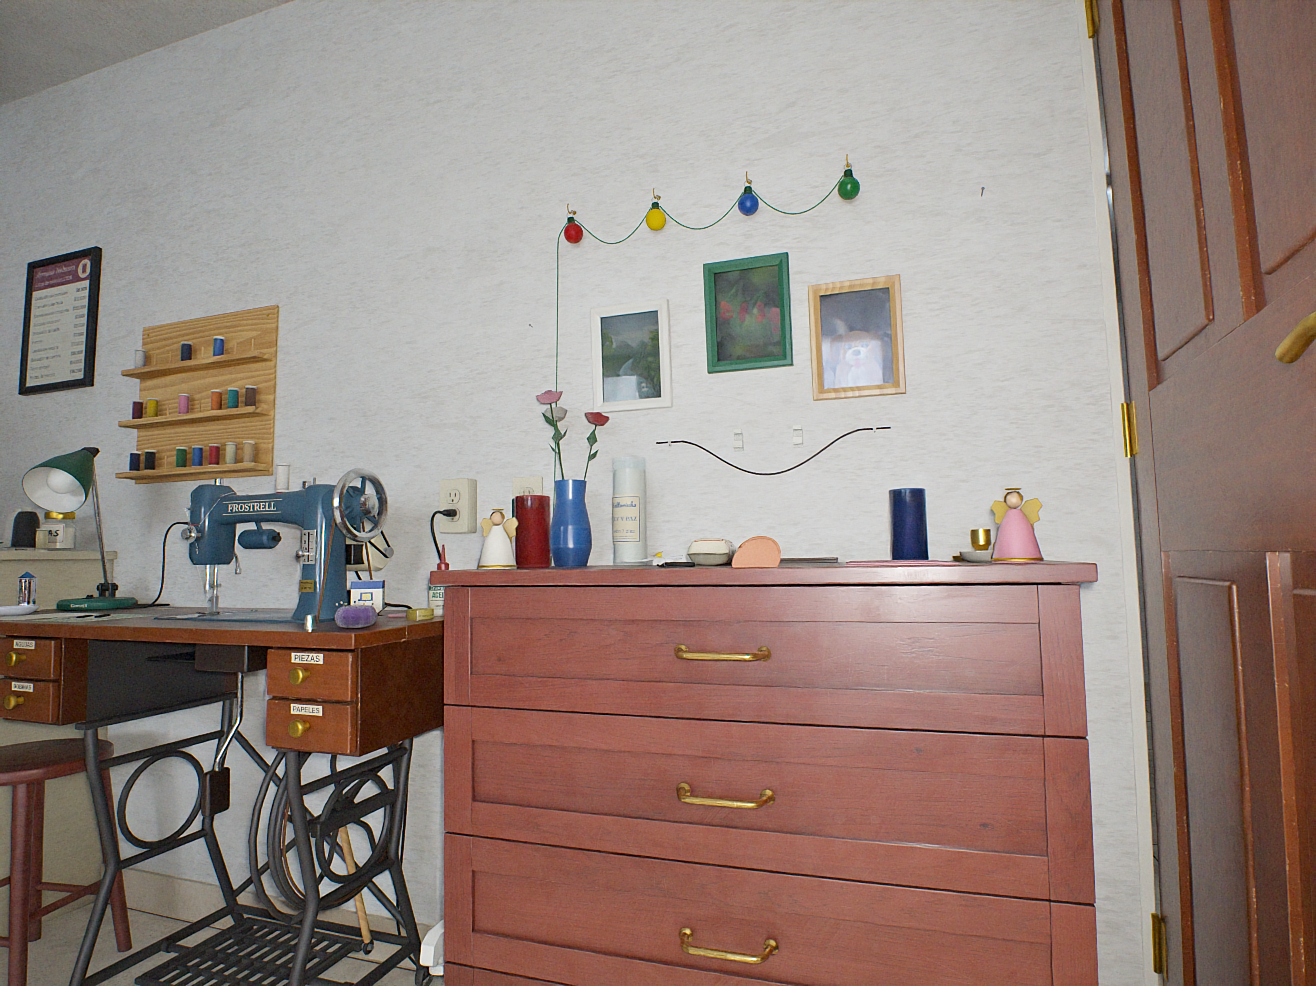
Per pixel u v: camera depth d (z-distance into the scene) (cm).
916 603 88.6
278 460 174.5
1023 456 123.5
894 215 133.4
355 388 168.9
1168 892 106.8
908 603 88.9
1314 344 61.0
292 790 115.1
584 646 102.5
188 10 187.2
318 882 123.4
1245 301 74.5
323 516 132.7
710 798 90.9
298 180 179.7
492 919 103.8
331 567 133.1
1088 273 122.5
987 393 126.1
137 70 203.0
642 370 145.5
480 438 157.2
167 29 193.7
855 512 131.6
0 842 161.0
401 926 153.1
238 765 171.4
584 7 157.7
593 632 102.3
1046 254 124.8
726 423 140.4
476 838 104.7
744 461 138.7
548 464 151.6
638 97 151.8
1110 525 118.6
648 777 98.2
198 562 140.5
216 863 153.5
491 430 156.5
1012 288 126.1
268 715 110.6
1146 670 410.0
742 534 137.7
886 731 88.5
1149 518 110.3
